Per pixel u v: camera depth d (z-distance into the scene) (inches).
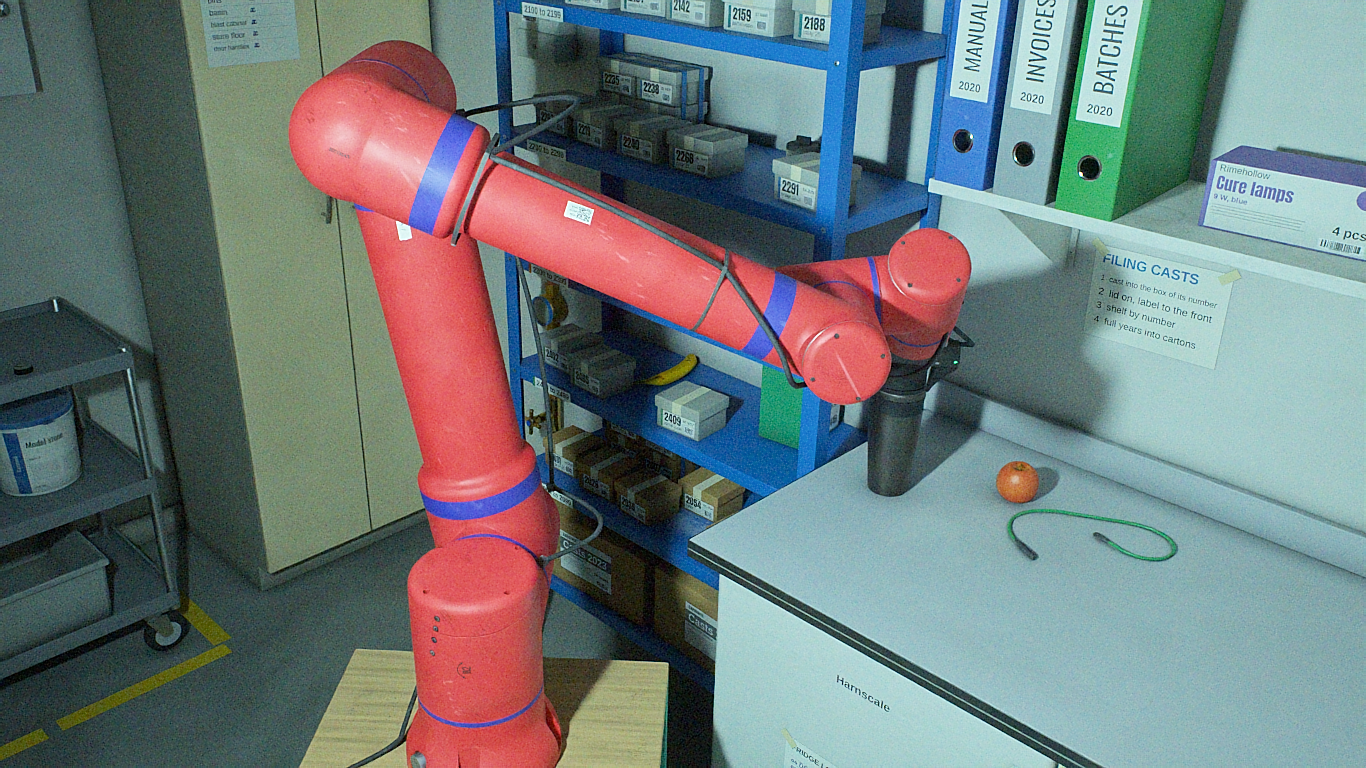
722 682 70.39
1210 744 52.33
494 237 47.80
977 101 60.69
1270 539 67.94
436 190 45.99
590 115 83.54
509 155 47.96
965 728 57.75
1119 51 54.82
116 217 114.39
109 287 116.02
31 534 96.48
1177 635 59.55
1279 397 66.00
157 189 107.83
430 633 53.50
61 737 99.77
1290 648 58.86
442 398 56.08
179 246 108.18
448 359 55.29
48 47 105.30
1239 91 62.70
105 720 101.82
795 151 77.34
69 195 110.56
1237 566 65.50
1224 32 62.35
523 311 114.51
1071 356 74.35
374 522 124.53
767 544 66.09
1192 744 52.29
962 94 61.18
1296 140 61.45
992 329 77.83
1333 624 60.81
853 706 62.94
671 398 86.13
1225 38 62.41
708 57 88.18
